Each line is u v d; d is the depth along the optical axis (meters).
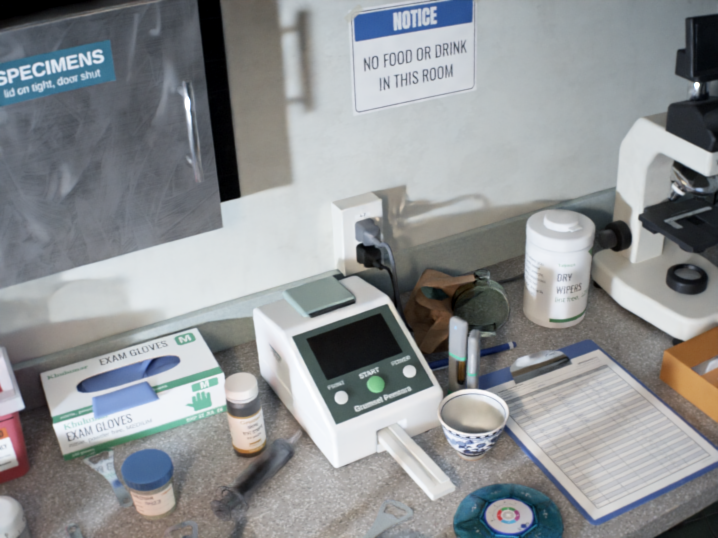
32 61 0.939
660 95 1.571
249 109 1.198
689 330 1.268
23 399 1.199
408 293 1.454
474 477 1.071
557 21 1.383
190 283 1.273
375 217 1.334
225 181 1.215
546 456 1.092
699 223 1.290
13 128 0.962
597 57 1.457
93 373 1.179
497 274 1.495
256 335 1.217
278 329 1.128
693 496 1.016
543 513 0.979
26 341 1.183
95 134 1.015
